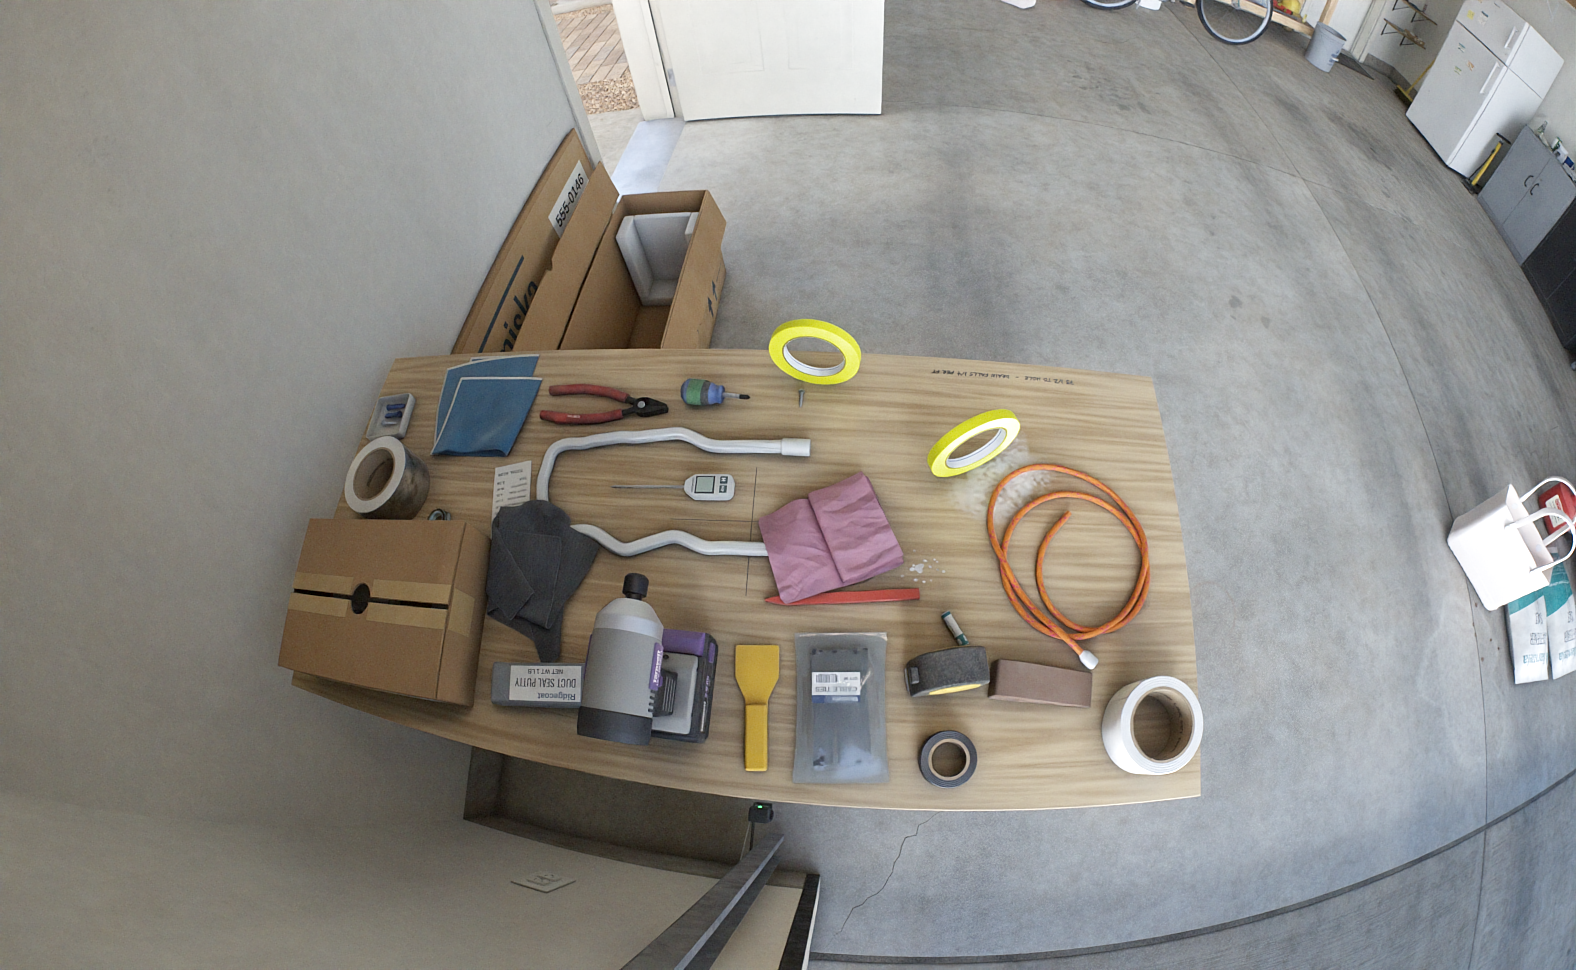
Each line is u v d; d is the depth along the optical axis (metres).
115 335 0.345
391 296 0.878
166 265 0.405
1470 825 0.956
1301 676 1.272
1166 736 0.569
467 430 0.766
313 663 0.555
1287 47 3.098
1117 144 2.223
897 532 0.687
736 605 0.659
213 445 0.531
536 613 0.651
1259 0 2.925
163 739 0.405
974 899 1.133
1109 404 0.749
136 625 0.391
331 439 0.771
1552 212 1.615
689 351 0.809
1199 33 2.966
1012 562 0.666
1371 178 2.289
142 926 0.169
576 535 0.683
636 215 1.620
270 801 0.578
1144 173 2.133
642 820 1.237
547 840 1.098
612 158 2.267
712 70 2.102
